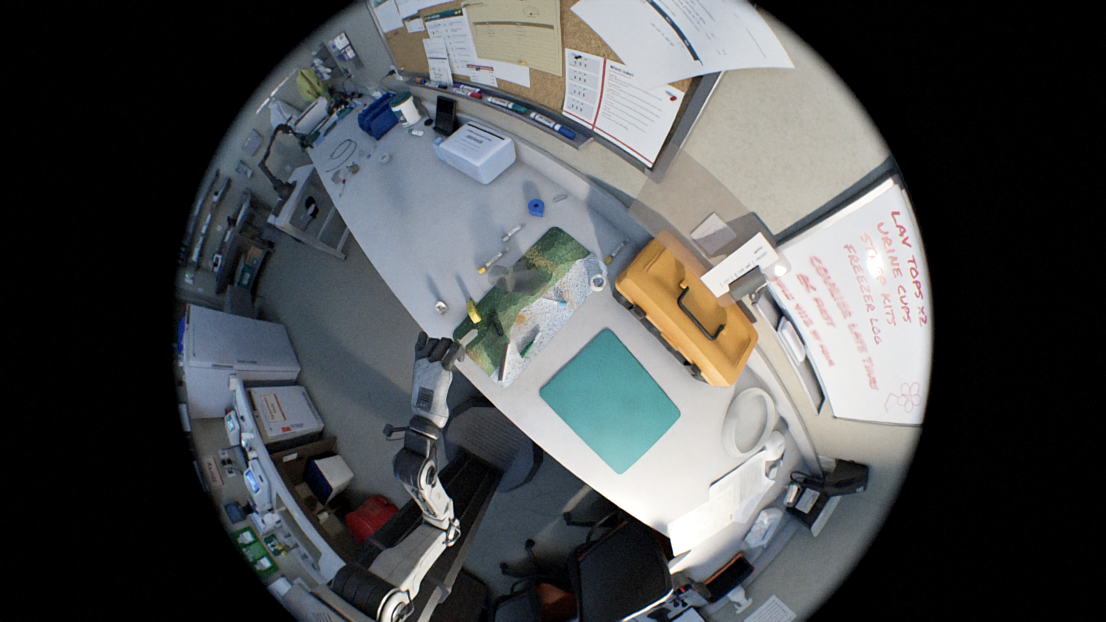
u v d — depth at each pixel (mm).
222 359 526
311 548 622
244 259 1230
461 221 733
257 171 817
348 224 743
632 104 315
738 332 521
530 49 285
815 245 234
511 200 740
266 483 554
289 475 922
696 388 681
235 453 500
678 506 641
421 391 438
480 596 1133
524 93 442
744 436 662
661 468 658
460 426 1257
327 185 775
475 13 188
